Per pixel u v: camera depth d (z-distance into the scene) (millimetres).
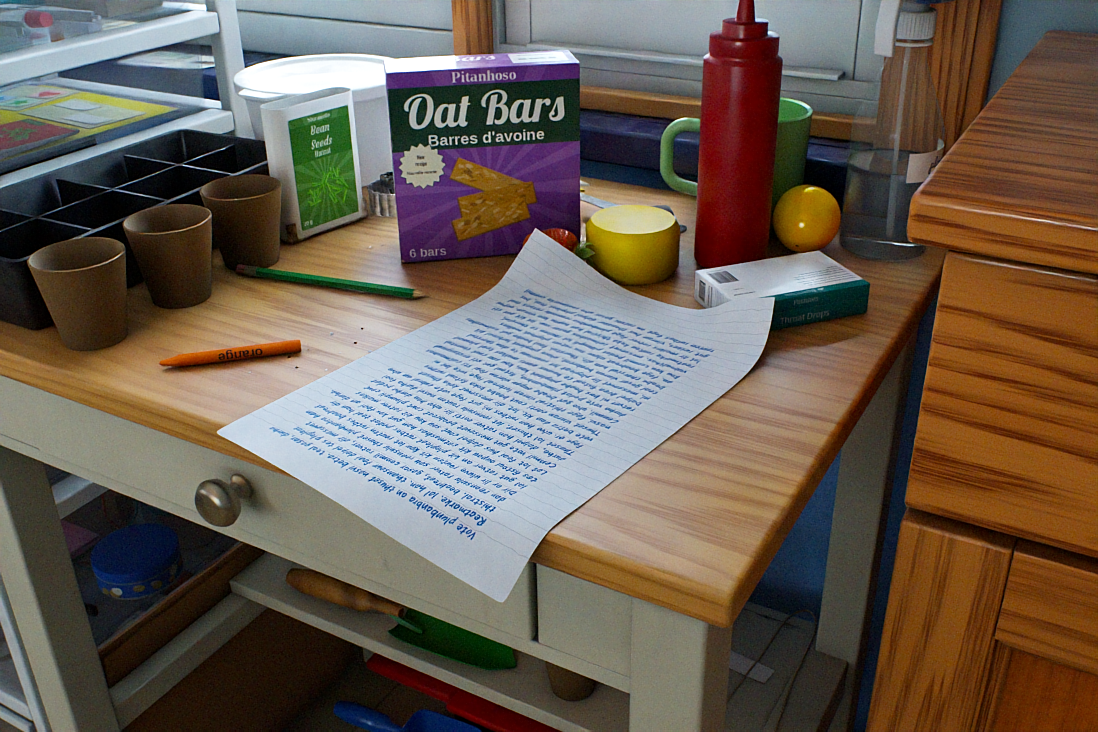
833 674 1019
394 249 859
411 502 556
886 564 1091
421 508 553
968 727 603
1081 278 473
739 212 779
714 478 567
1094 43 755
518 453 590
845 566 990
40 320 733
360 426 618
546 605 594
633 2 1038
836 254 837
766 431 608
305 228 871
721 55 738
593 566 519
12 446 818
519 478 568
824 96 975
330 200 883
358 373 674
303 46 1283
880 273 803
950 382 523
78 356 702
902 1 726
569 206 832
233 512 658
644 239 771
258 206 797
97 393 672
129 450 731
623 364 680
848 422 627
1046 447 513
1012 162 516
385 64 785
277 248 833
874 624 1129
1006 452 524
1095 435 499
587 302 761
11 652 1028
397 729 1289
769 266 760
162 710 1119
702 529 528
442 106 780
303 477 578
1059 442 509
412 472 574
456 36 1083
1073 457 508
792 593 1166
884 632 605
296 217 862
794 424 614
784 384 655
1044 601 547
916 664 603
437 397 646
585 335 716
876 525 956
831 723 1078
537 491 557
